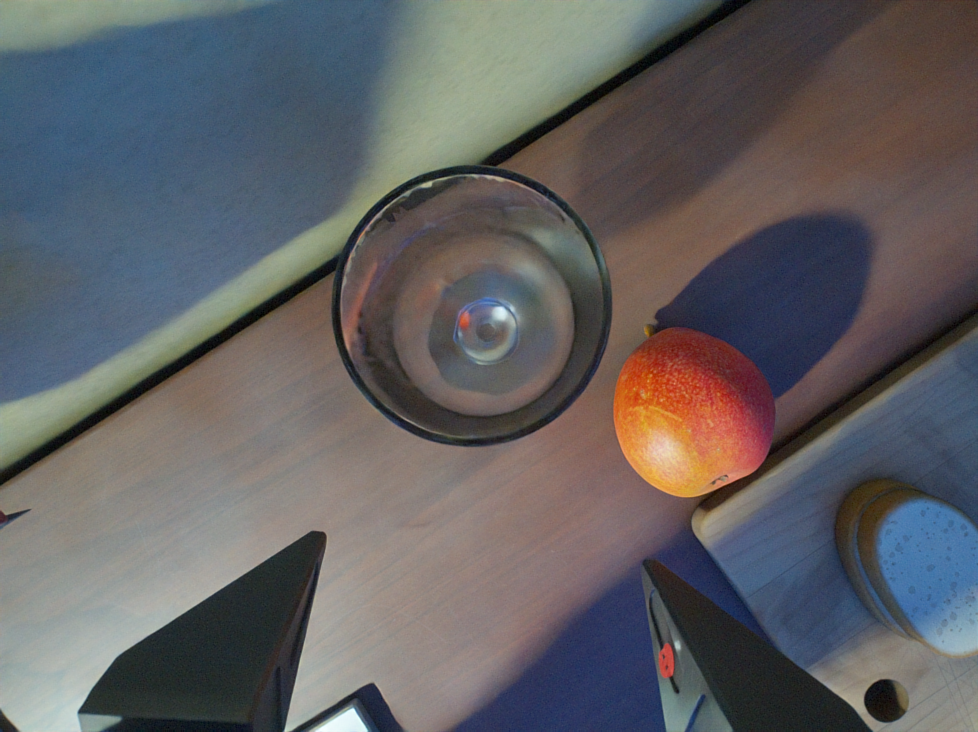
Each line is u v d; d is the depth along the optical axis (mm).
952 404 316
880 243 336
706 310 339
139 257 237
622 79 382
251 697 104
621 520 341
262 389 345
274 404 345
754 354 338
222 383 346
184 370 347
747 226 338
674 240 339
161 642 114
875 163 336
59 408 336
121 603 348
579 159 340
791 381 338
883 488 304
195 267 273
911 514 290
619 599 341
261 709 107
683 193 338
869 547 293
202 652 113
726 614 146
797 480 319
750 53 337
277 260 323
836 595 319
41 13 125
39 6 123
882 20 335
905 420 317
